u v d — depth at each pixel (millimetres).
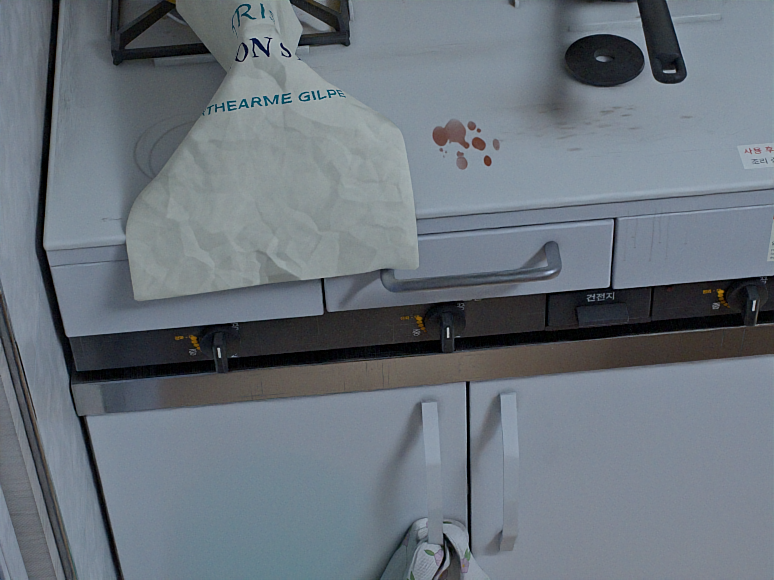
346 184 1501
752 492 1837
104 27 1705
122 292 1550
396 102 1612
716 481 1820
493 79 1630
